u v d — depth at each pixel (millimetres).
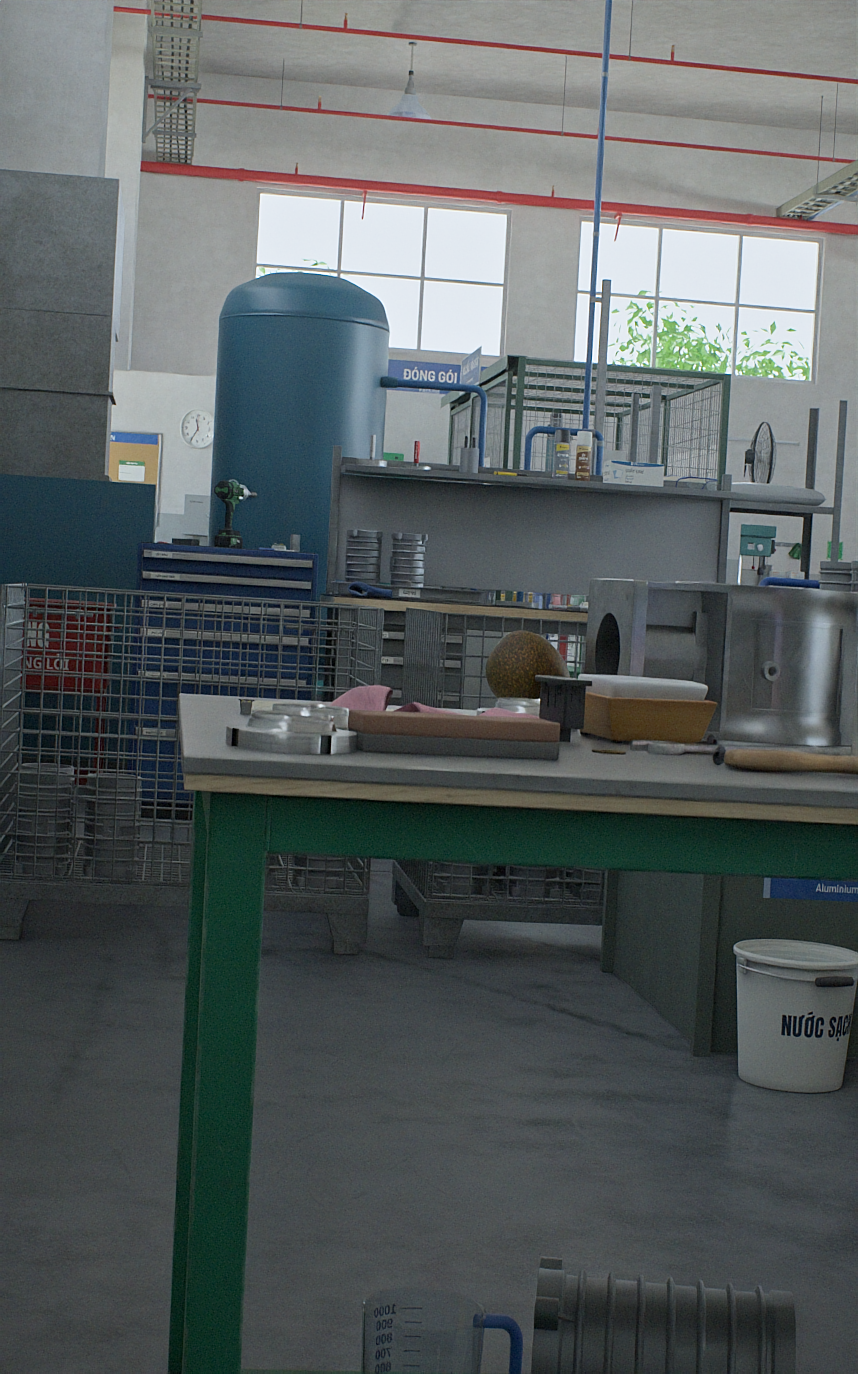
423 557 8513
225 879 1380
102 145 10985
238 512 9183
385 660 8026
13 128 10661
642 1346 1849
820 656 1858
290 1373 2057
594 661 1925
